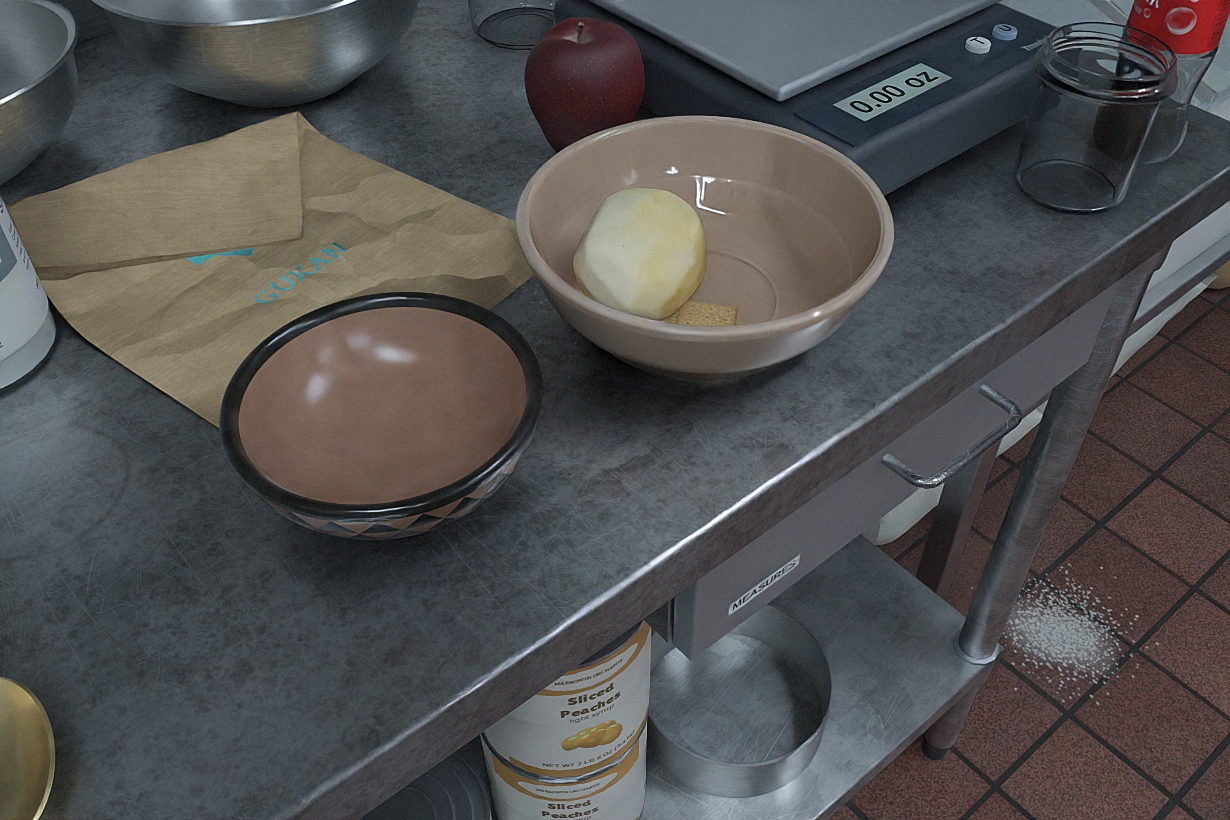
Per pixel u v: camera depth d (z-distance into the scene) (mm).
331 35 730
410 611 492
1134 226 698
